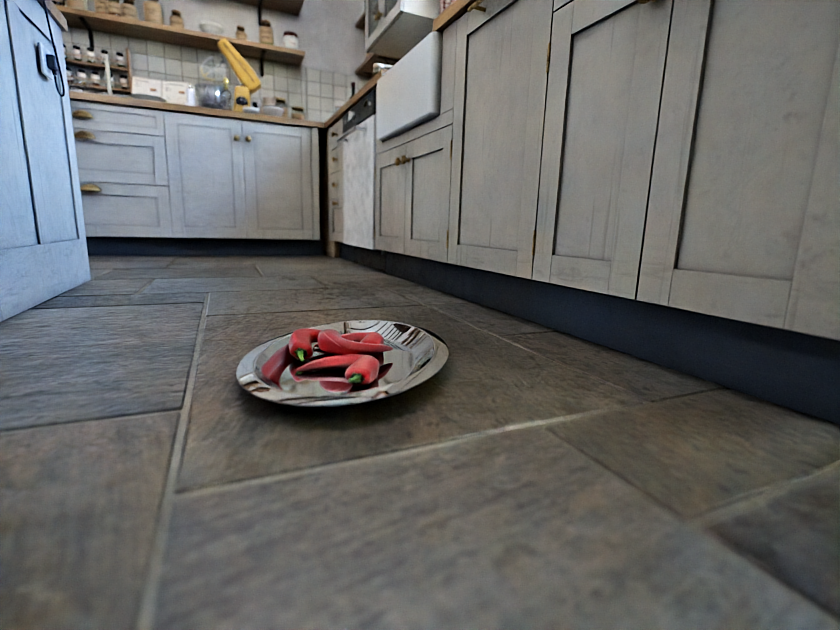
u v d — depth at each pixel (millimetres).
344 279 1962
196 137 2730
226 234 2896
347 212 2610
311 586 307
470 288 1483
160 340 902
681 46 710
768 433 566
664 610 296
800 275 579
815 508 413
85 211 2574
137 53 2992
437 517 383
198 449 483
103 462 452
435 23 1441
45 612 280
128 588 300
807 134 571
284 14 3312
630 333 902
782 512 406
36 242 1238
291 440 510
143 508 383
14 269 1082
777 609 300
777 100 599
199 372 725
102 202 2599
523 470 462
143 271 2020
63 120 1507
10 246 1086
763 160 619
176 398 616
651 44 758
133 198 2657
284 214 3027
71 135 1562
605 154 871
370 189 2185
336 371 744
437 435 533
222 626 275
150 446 486
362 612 288
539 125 1032
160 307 1230
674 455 503
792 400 647
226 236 2898
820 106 557
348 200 2575
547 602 300
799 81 576
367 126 2176
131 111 2567
